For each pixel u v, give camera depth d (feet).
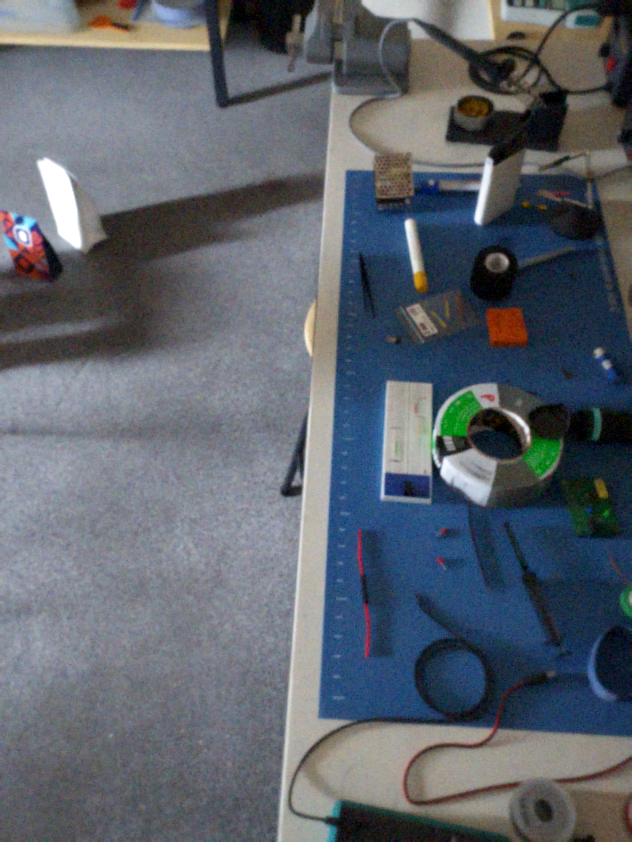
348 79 4.372
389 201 3.771
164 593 5.827
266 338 7.239
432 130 4.184
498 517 2.863
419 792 2.352
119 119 9.141
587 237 3.681
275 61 9.803
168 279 7.676
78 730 5.285
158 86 9.510
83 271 7.742
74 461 6.489
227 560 5.974
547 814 2.319
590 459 3.002
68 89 9.475
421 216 3.792
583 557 2.772
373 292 3.508
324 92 9.429
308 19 4.344
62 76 9.626
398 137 4.153
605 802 2.337
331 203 3.860
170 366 7.056
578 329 3.376
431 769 2.387
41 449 6.558
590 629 2.624
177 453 6.527
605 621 2.640
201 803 5.028
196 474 6.410
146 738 5.252
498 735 2.442
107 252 7.893
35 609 5.766
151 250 7.908
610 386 3.200
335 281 3.558
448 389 3.196
